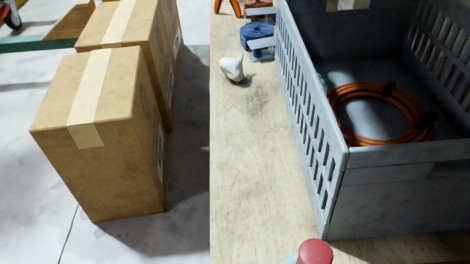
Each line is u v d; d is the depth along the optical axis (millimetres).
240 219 532
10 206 844
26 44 1132
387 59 833
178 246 741
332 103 675
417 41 754
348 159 366
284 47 682
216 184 585
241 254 489
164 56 996
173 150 959
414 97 678
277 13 739
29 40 1128
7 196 868
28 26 1629
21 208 838
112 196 734
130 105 612
